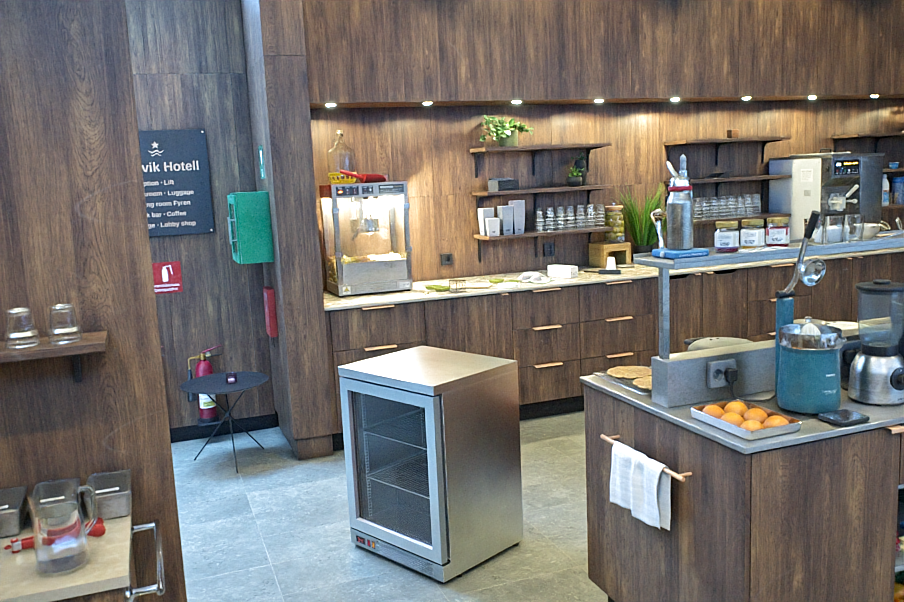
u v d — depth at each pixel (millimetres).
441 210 5849
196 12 5112
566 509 4042
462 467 3357
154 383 2094
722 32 6057
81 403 2039
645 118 6338
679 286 5761
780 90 6309
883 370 2486
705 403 2621
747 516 2249
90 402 2046
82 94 1951
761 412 2389
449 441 3289
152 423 2105
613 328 5615
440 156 5794
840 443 2336
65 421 2031
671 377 2579
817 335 2388
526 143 6013
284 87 4609
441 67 5338
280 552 3722
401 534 3502
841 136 6894
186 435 5429
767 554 2293
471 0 5350
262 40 4535
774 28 6215
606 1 5693
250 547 3788
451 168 5834
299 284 4783
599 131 6212
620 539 2892
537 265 6174
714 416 2427
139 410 2090
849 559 2408
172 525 2157
